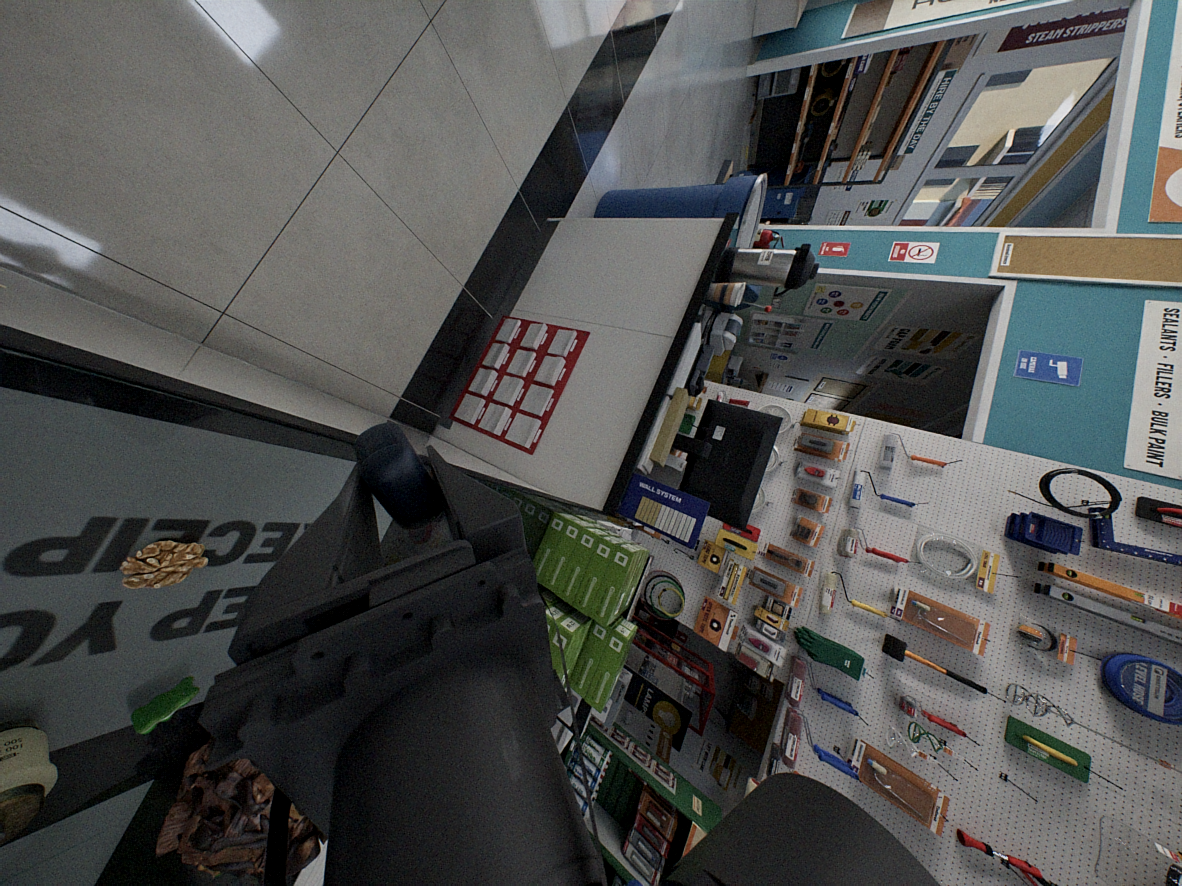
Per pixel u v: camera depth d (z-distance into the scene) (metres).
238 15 0.766
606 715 0.683
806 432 2.445
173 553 0.199
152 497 0.197
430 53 1.119
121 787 0.226
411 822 0.065
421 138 1.176
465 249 1.464
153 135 0.719
